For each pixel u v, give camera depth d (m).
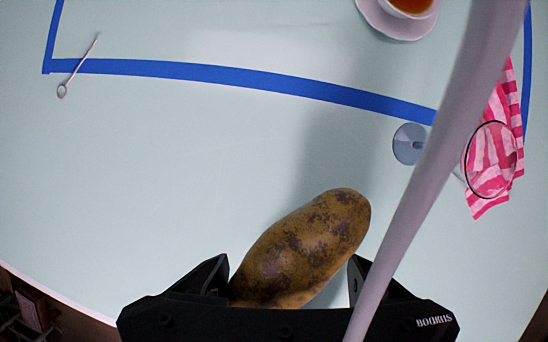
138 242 0.404
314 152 0.360
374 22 0.308
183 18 0.340
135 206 0.393
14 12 0.350
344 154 0.357
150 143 0.374
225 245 0.392
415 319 0.062
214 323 0.069
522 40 0.297
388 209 0.365
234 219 0.383
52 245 0.427
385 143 0.350
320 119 0.352
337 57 0.336
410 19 0.311
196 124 0.364
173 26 0.343
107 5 0.341
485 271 0.371
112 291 0.430
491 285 0.376
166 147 0.373
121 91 0.364
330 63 0.338
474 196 0.348
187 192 0.382
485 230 0.359
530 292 0.373
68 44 0.356
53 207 0.410
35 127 0.386
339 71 0.339
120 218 0.399
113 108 0.369
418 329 0.059
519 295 0.376
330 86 0.343
